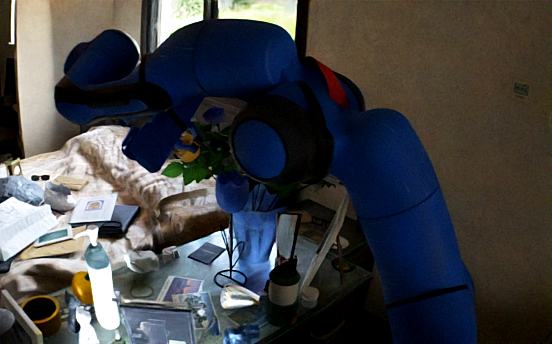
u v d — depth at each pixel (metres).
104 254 0.911
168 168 1.121
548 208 1.388
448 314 0.454
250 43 0.489
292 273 1.005
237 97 0.559
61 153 2.833
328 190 2.200
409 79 1.721
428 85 1.663
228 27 0.509
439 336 0.442
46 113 3.388
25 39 3.006
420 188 0.458
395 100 1.797
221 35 0.506
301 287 1.184
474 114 1.545
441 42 1.567
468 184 1.633
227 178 1.130
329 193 2.199
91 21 3.395
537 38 1.270
